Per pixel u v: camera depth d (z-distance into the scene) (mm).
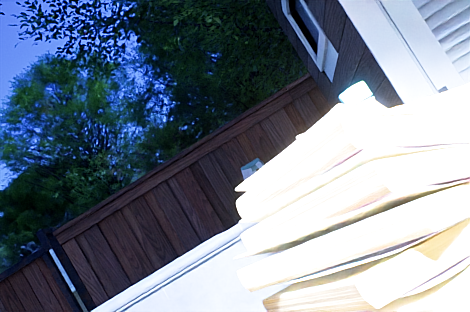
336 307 337
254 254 429
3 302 4606
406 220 303
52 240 4632
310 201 353
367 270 313
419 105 393
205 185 4520
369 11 2193
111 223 4584
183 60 7424
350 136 305
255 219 442
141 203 4560
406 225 304
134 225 4580
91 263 4612
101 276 4602
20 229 39215
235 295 1515
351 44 2449
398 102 2260
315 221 357
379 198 310
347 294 311
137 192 4545
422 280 311
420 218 297
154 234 4543
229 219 4495
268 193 400
